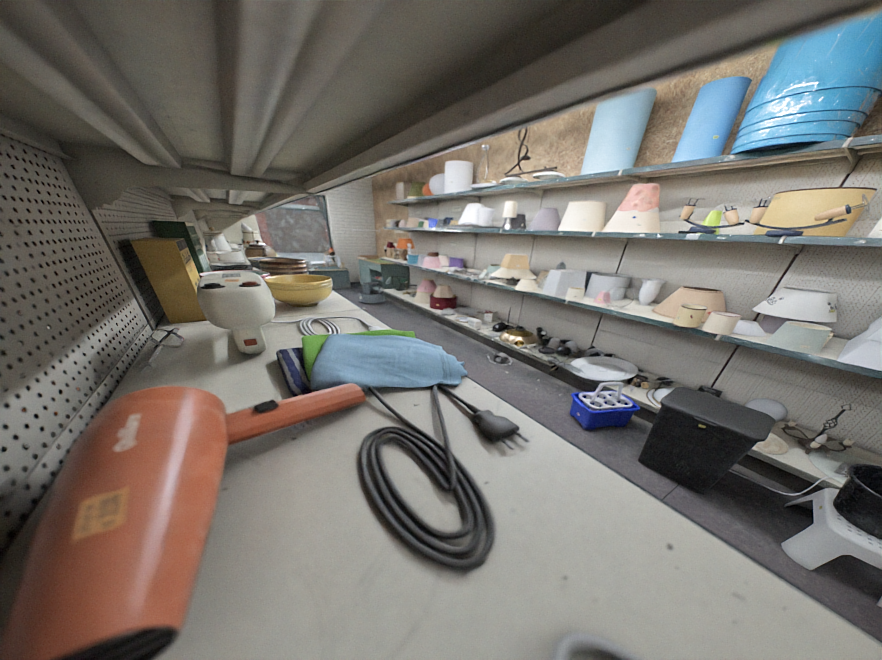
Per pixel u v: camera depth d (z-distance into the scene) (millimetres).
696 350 2245
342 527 195
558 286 2445
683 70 108
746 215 1847
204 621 146
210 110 262
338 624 147
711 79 1883
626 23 103
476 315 4134
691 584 171
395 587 163
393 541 188
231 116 232
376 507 207
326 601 156
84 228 426
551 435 295
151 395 220
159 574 127
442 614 153
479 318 3993
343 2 105
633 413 1988
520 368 2896
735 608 161
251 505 207
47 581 117
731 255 1950
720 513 1428
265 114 214
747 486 1595
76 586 115
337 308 725
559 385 2596
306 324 596
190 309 570
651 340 2488
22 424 215
